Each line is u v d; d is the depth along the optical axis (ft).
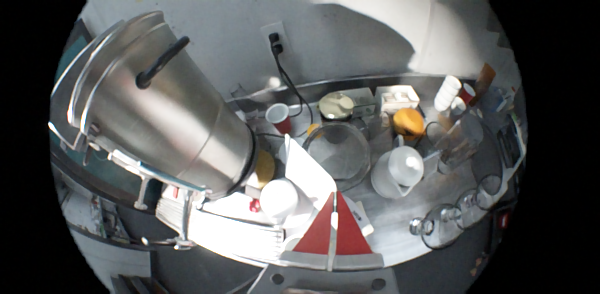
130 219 5.023
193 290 2.317
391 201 0.944
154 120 0.396
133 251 2.140
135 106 0.310
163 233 4.076
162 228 4.247
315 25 1.041
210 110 0.679
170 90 0.437
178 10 0.760
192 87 0.557
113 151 0.295
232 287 2.521
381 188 0.861
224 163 0.804
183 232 0.621
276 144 1.621
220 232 1.184
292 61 1.405
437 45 0.813
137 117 0.328
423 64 1.106
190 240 0.638
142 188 1.056
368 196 1.046
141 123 0.349
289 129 1.614
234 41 1.187
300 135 1.573
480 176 0.492
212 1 0.785
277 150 1.574
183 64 0.500
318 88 1.580
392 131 1.281
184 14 0.821
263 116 1.893
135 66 0.265
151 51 0.313
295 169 0.931
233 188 0.962
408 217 0.800
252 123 1.916
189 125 0.553
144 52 0.284
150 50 0.307
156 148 0.437
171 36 0.421
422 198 0.826
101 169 0.729
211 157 0.707
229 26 1.038
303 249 0.226
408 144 1.145
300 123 1.686
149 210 1.455
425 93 1.350
